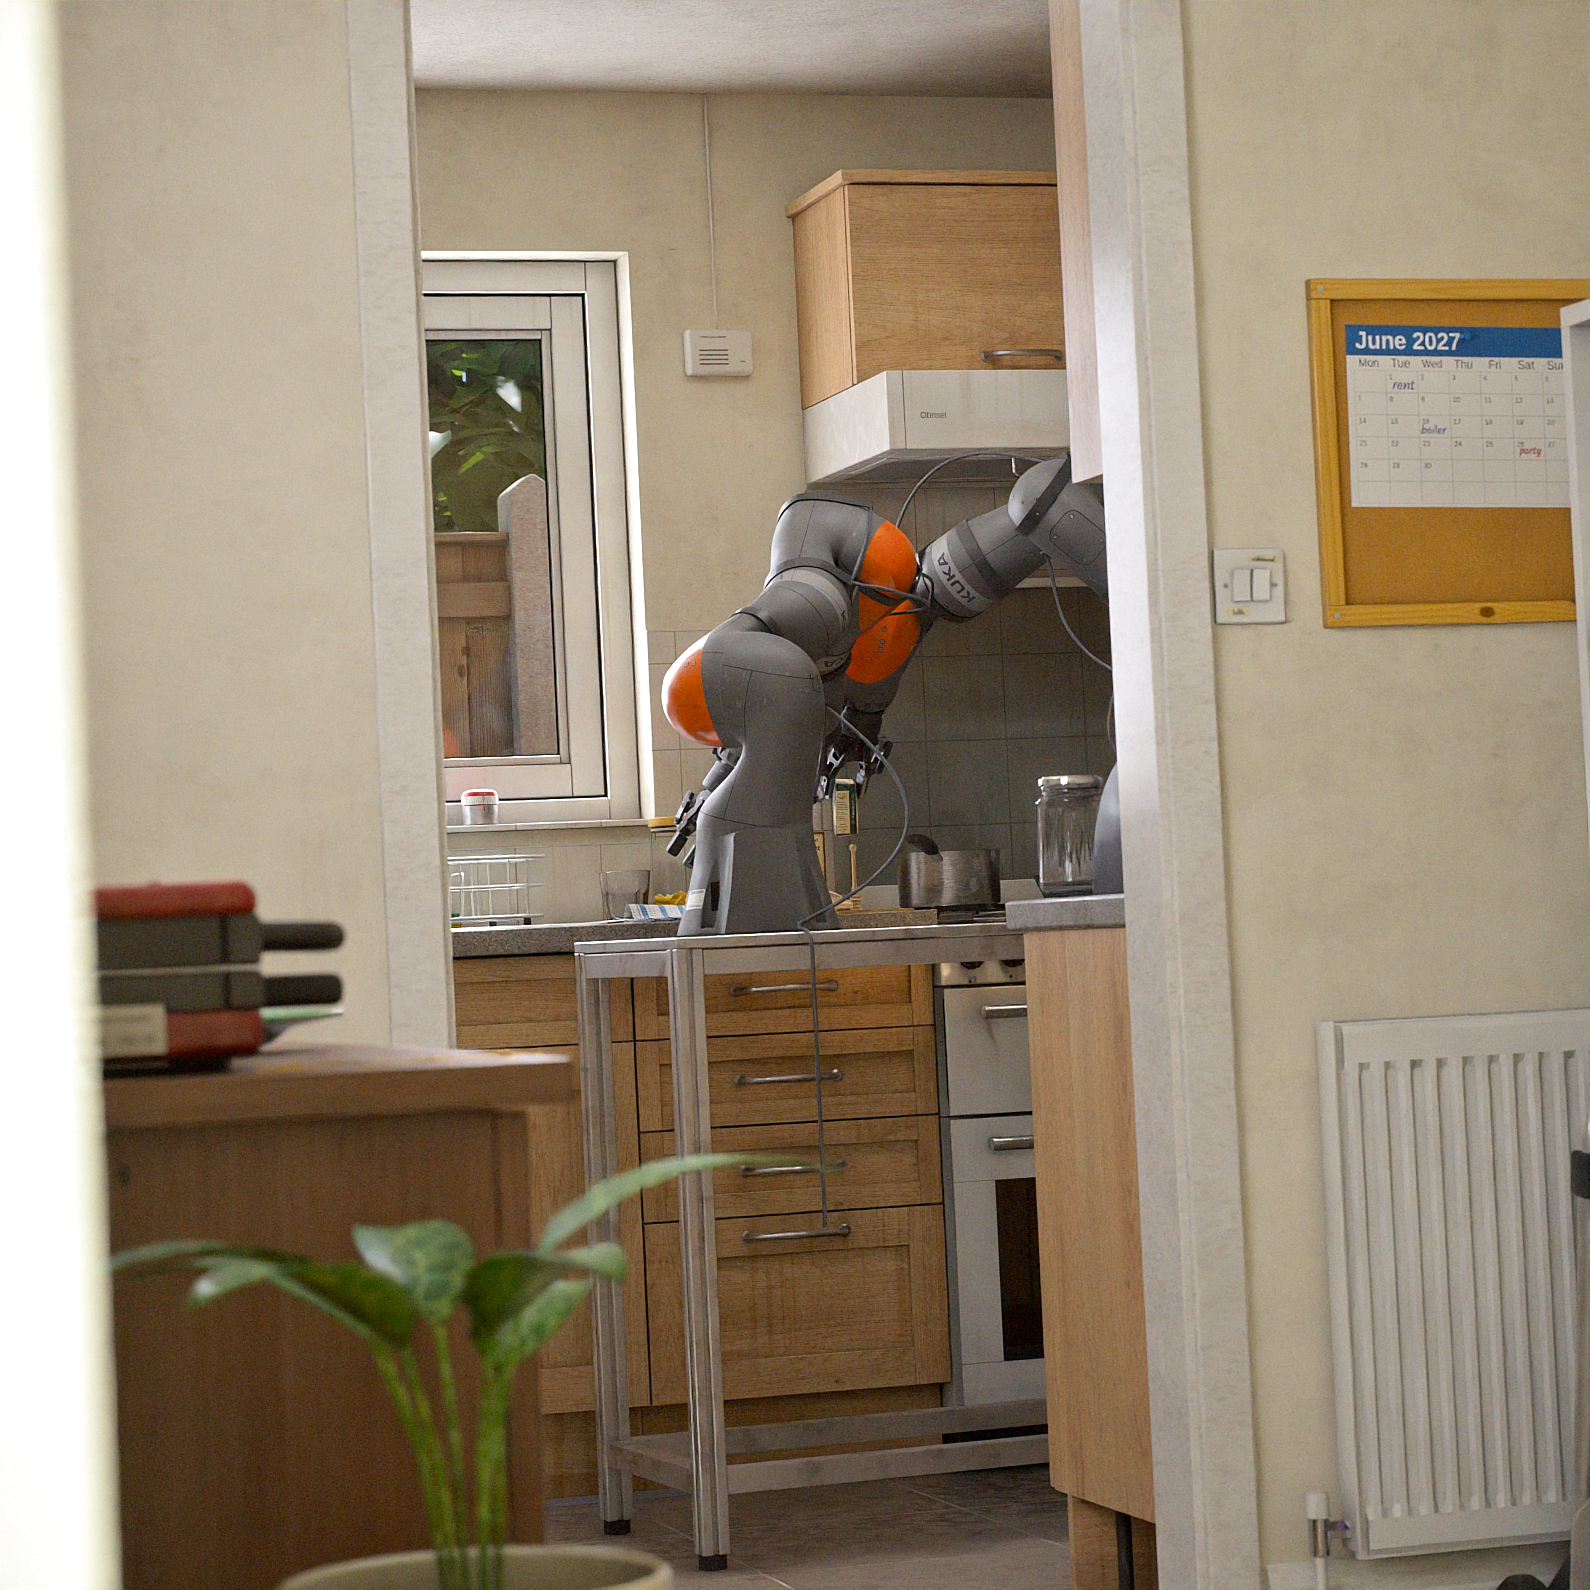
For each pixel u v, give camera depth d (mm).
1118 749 4662
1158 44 4579
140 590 4236
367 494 4301
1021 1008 6443
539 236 6979
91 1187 1960
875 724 6605
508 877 6466
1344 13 4663
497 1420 1741
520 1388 2016
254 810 4259
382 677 4290
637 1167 6350
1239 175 4616
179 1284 1969
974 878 6831
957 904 6824
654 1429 6404
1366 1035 4542
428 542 4325
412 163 4340
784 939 5710
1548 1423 4586
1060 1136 5130
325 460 4299
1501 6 4721
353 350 4313
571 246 6995
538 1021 6325
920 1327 6470
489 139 6962
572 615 7063
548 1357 6303
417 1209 2004
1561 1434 4592
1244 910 4573
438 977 4291
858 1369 6437
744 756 5883
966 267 6857
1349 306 4636
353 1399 1991
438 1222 1874
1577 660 4707
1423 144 4684
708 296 7061
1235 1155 4540
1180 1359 4544
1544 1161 4599
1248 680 4588
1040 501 6261
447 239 6933
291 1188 1987
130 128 4257
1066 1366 5138
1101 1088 4984
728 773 6538
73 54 4244
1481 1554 4608
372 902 4289
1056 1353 5172
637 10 6426
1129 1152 4900
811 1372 6415
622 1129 6346
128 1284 1962
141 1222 1966
